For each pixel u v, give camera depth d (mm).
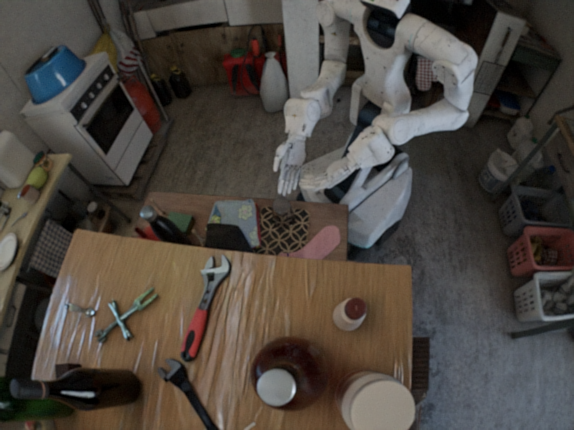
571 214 1356
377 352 494
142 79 2391
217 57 2255
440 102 810
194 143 2153
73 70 1173
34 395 239
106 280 601
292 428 432
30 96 1224
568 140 925
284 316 545
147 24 1936
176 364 490
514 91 1692
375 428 293
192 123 2281
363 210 1325
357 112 1045
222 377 488
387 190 1372
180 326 543
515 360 1183
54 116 1178
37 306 1197
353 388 355
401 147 1995
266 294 570
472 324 1333
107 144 1618
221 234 840
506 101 1912
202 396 469
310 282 577
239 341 524
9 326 799
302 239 899
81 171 1682
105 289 589
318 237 899
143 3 1945
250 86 2291
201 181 1953
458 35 1666
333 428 427
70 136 1331
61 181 1178
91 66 1249
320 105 814
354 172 1201
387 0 565
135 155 1837
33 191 1011
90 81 1282
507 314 1326
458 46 554
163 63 2323
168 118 2243
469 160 1904
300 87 2040
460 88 653
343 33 857
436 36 566
